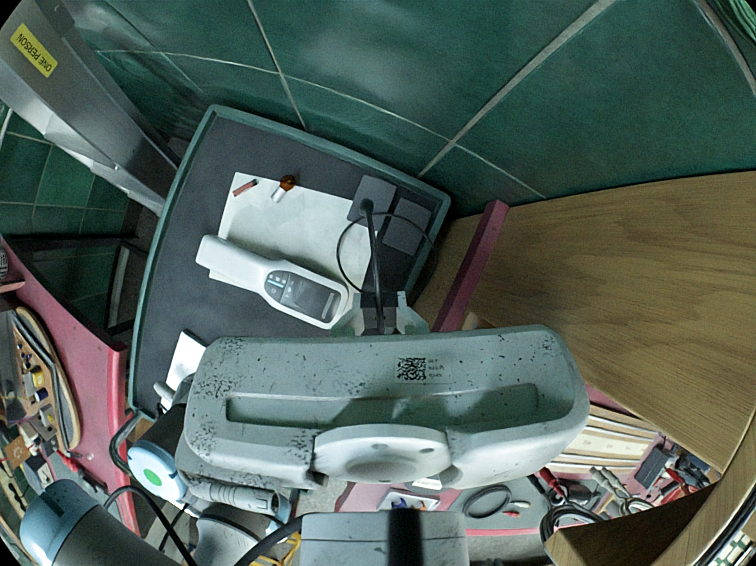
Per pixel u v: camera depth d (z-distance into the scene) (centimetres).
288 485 11.3
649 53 6.4
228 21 16.1
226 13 14.9
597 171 18.7
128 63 26.1
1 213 29.0
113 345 41.0
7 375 29.5
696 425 6.8
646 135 11.4
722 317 7.4
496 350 13.9
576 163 19.6
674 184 12.1
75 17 9.4
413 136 30.9
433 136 28.8
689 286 10.0
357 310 18.1
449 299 40.6
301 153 40.9
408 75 19.2
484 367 13.2
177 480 23.4
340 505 42.9
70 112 16.2
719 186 8.3
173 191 38.1
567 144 18.0
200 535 21.4
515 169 27.0
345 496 43.0
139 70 29.2
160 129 93.8
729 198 7.5
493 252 37.6
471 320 37.7
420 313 54.2
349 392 12.5
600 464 45.7
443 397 12.4
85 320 40.2
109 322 100.7
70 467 38.4
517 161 25.2
